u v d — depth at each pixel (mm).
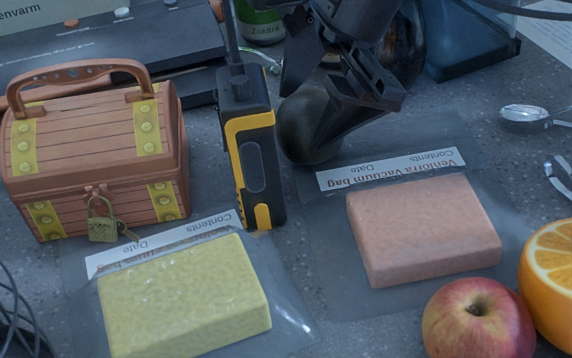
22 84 532
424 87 691
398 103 510
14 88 533
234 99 488
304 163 583
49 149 533
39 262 561
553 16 473
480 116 647
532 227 536
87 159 532
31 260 564
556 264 421
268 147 506
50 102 568
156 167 539
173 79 695
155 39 690
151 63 677
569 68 690
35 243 578
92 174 535
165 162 536
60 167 532
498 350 392
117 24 723
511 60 711
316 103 570
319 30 531
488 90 676
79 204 553
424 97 678
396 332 476
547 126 623
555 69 691
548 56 710
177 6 744
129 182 544
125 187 547
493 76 693
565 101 651
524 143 611
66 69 528
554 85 671
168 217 577
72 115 547
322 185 594
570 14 472
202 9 729
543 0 796
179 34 693
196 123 684
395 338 472
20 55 694
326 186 593
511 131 626
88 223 545
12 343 496
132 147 534
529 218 543
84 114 547
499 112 626
